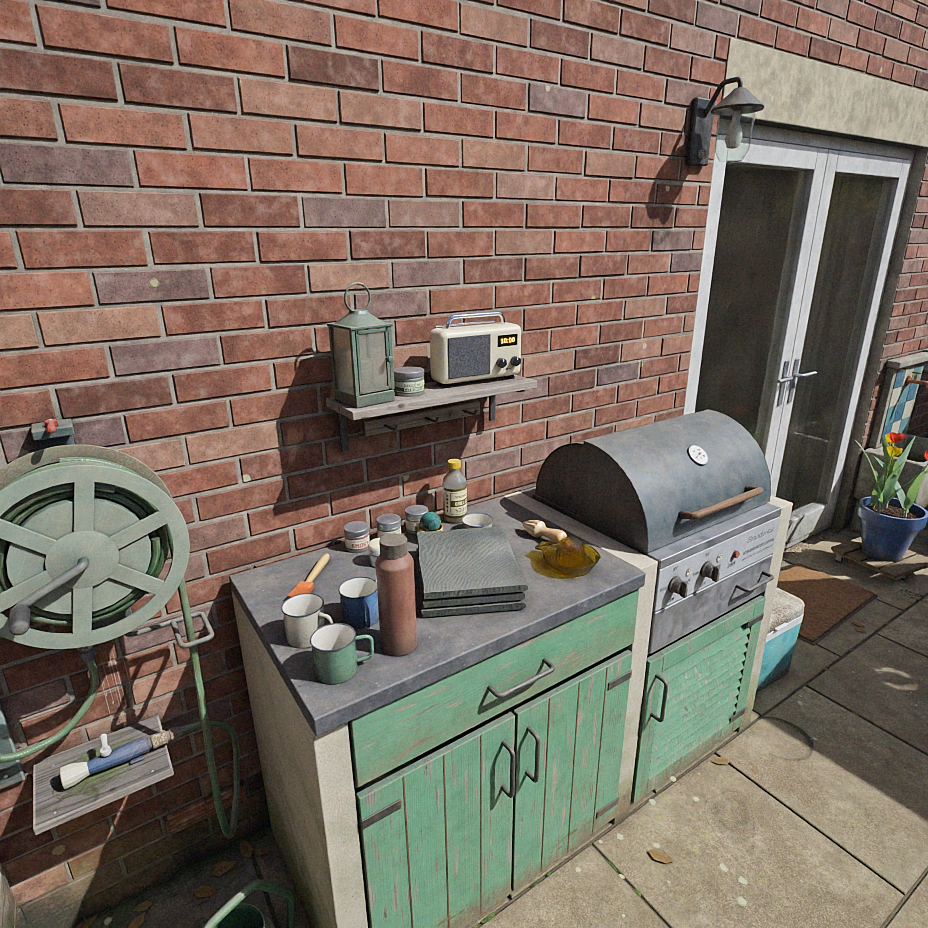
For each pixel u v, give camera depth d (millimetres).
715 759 2075
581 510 1801
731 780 1998
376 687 1142
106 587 1192
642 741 1786
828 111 2420
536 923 1587
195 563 1497
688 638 1782
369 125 1436
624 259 2022
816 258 2768
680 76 1934
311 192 1406
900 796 1934
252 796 1795
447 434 1817
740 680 2058
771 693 2377
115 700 1482
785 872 1707
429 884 1406
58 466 1149
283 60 1295
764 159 2360
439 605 1343
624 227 1989
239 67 1252
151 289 1277
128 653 1468
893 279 3207
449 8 1461
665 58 1879
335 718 1092
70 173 1149
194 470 1433
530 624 1326
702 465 1741
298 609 1307
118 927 1589
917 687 2401
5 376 1180
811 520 3530
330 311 1508
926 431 4029
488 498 1988
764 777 2007
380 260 1548
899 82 2658
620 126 1861
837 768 2038
